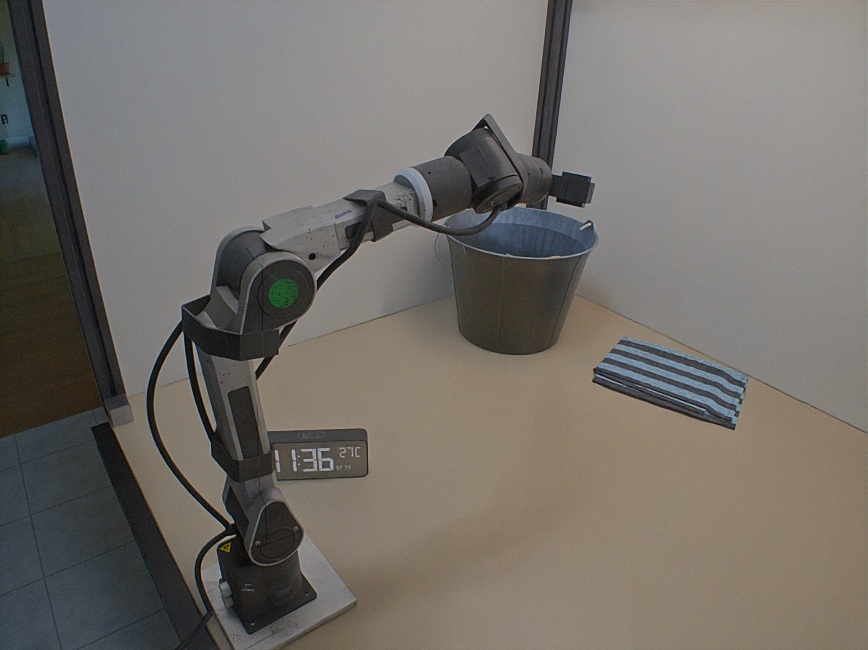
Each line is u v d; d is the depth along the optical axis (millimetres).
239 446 550
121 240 925
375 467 910
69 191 812
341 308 1268
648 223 1284
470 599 708
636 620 686
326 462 868
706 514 843
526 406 1068
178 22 845
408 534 795
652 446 979
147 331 1014
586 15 1254
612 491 882
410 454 941
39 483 2003
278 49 958
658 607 702
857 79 888
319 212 525
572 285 1169
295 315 503
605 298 1436
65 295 3319
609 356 1205
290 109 1015
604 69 1259
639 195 1282
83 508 1917
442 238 1372
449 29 1150
